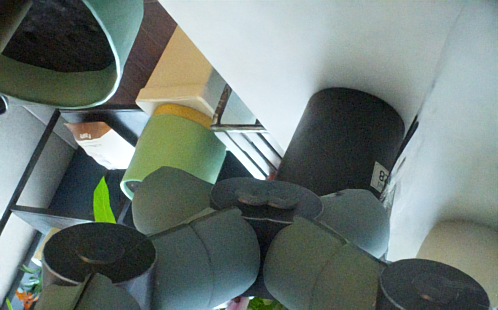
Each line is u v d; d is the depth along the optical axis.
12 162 2.671
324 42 0.517
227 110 1.332
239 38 0.552
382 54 0.505
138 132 2.174
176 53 1.402
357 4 0.466
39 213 2.015
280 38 0.533
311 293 0.113
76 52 0.332
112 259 0.100
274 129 0.668
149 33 2.069
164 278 0.104
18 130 2.690
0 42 0.290
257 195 0.126
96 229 0.108
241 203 0.123
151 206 0.128
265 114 0.648
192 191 0.128
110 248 0.103
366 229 0.129
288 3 0.492
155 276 0.103
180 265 0.107
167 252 0.107
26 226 2.732
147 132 1.315
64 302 0.092
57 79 0.355
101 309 0.090
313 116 0.558
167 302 0.105
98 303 0.091
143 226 0.130
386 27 0.476
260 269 0.123
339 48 0.517
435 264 0.111
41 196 2.789
